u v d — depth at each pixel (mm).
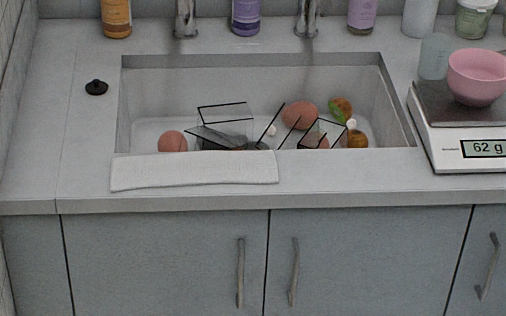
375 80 1706
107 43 1692
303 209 1385
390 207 1394
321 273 1484
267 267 1466
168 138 1595
